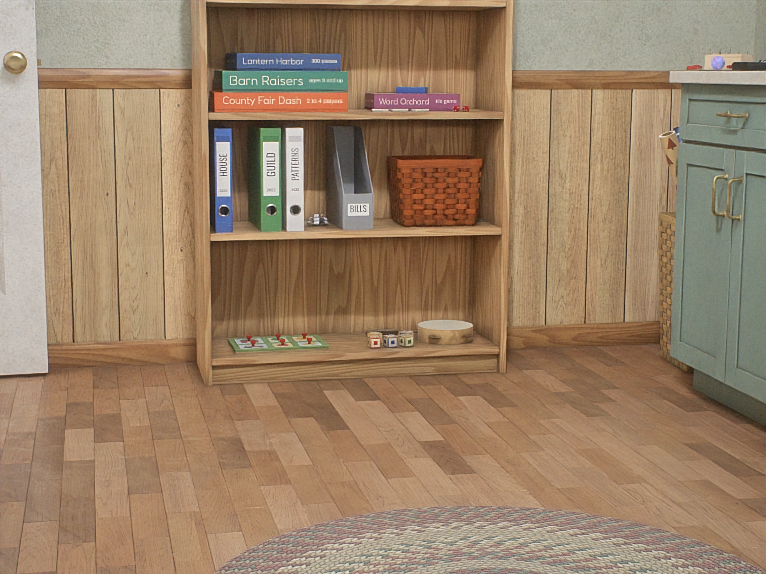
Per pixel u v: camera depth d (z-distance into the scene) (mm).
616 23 4298
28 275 3916
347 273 4210
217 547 2572
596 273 4416
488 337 4144
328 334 4211
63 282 4060
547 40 4259
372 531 2653
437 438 3332
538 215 4343
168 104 4043
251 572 2436
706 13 4356
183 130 4064
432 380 3948
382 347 4020
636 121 4364
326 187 4121
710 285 3573
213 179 3846
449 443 3288
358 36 4102
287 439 3317
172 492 2902
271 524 2702
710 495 2901
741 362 3415
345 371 3960
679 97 4382
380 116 3848
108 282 4088
